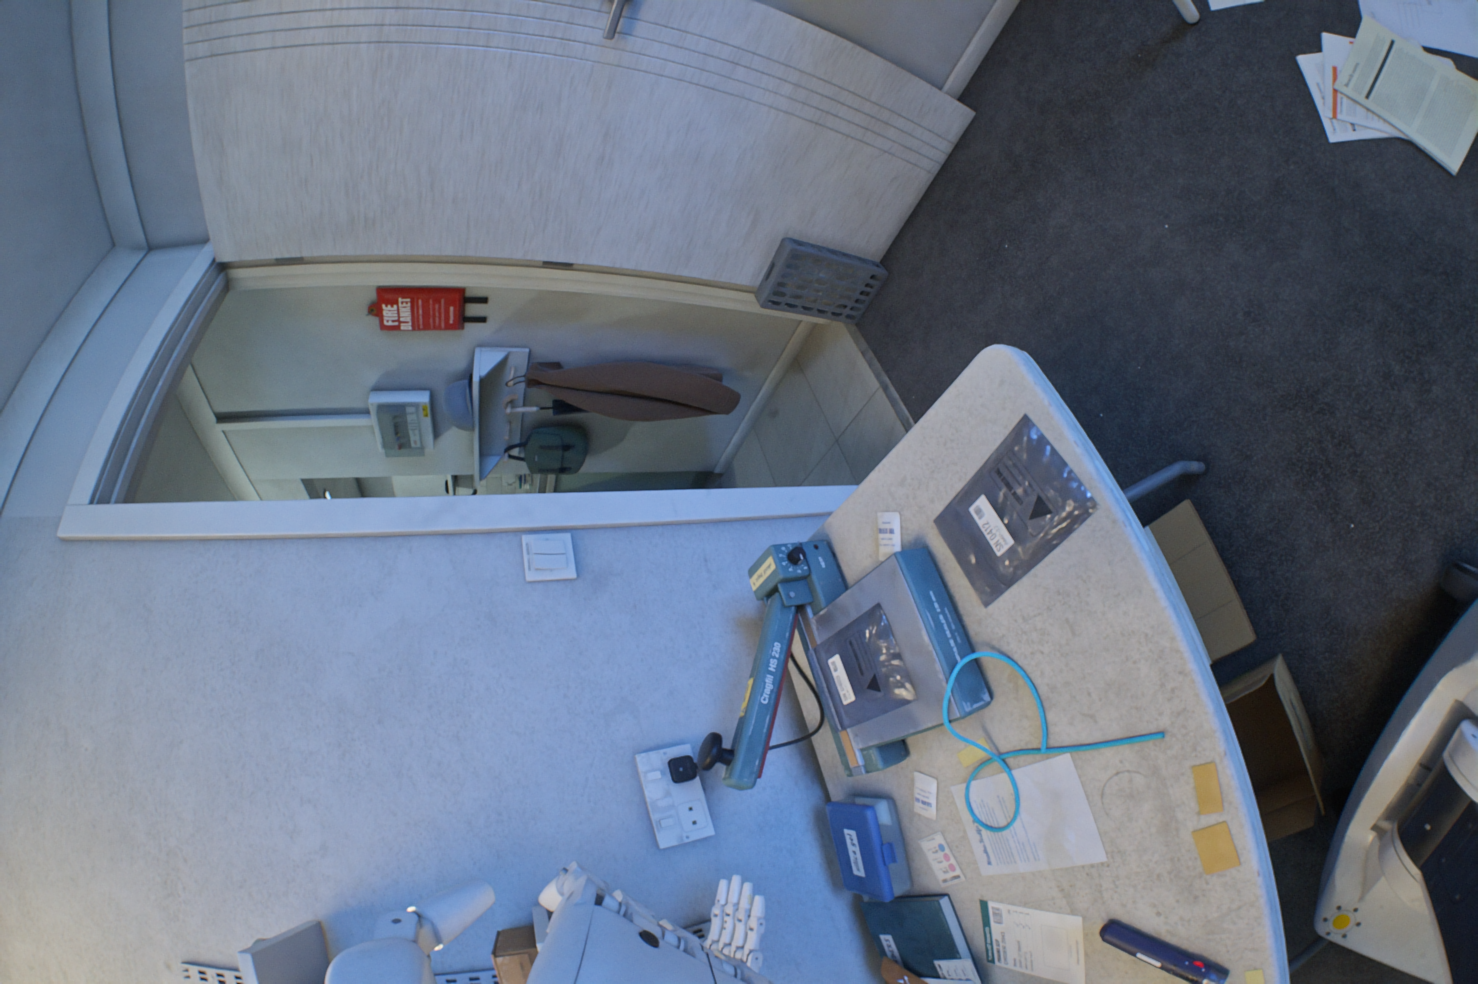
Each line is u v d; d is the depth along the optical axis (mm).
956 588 534
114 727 354
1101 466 397
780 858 676
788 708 839
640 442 2333
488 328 1565
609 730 714
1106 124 831
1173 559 798
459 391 1611
